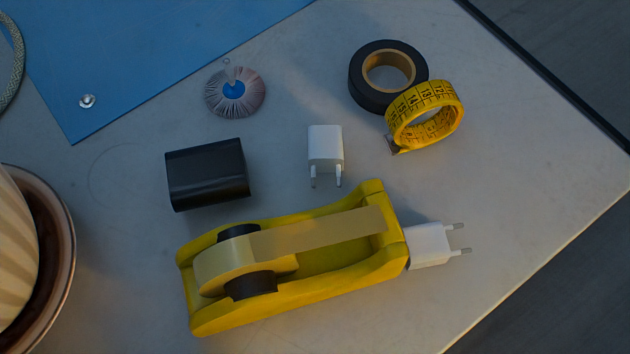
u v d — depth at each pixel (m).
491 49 0.454
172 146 0.420
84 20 0.475
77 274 0.377
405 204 0.395
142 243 0.386
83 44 0.463
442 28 0.465
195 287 0.349
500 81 0.440
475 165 0.408
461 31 0.463
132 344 0.356
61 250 0.357
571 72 1.581
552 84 1.552
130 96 0.439
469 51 0.454
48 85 0.445
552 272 1.325
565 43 1.627
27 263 0.316
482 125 0.423
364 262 0.340
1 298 0.293
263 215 0.394
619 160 0.407
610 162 0.406
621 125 1.500
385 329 0.357
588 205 0.392
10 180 0.309
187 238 0.387
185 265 0.353
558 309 1.285
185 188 0.368
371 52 0.432
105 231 0.391
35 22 0.475
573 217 0.388
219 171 0.373
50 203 0.371
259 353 0.352
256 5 0.478
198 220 0.393
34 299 0.362
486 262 0.375
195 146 0.387
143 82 0.444
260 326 0.359
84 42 0.464
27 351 0.327
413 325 0.358
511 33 1.647
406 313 0.361
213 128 0.426
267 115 0.430
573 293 1.301
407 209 0.393
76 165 0.414
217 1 0.481
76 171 0.412
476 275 0.371
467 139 0.417
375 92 0.415
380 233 0.329
